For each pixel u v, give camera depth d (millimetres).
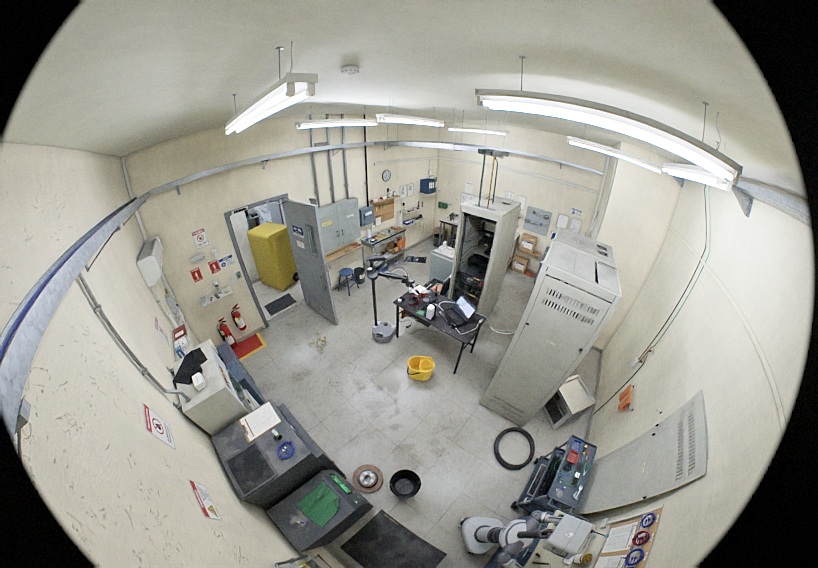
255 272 4983
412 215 5964
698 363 723
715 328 638
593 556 466
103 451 226
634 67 341
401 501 1747
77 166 446
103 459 204
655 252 2059
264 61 692
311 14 403
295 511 1058
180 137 1804
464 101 2069
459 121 4751
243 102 1347
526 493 1558
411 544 1334
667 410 865
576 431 2139
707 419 402
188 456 779
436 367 3258
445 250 4333
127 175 1420
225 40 400
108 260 842
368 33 593
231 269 3043
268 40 507
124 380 604
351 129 3661
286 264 4732
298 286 4937
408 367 3143
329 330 3873
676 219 1589
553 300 1594
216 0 192
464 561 1122
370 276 3046
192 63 448
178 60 375
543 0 248
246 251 4635
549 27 366
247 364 3149
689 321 1014
